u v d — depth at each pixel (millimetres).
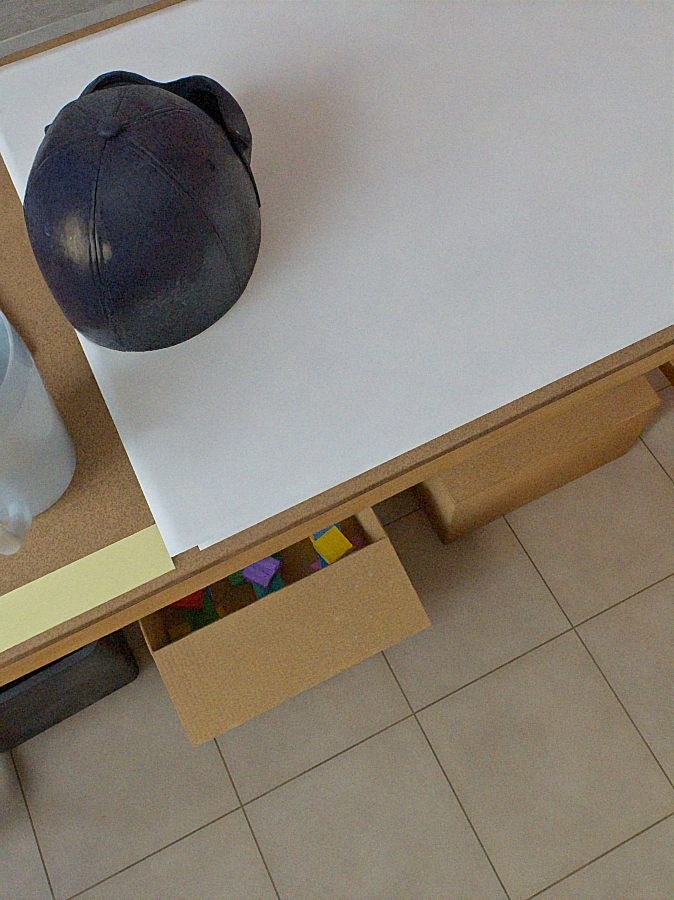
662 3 749
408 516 1388
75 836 1194
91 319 579
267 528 544
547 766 1209
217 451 570
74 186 534
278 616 1125
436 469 598
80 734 1256
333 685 1272
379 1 766
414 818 1186
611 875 1145
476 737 1231
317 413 579
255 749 1236
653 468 1408
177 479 561
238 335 611
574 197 655
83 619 522
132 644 1313
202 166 557
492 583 1332
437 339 602
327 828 1185
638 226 640
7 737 1171
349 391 586
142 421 582
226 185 574
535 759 1214
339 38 747
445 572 1343
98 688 1206
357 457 563
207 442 573
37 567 539
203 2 776
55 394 596
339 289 625
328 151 687
